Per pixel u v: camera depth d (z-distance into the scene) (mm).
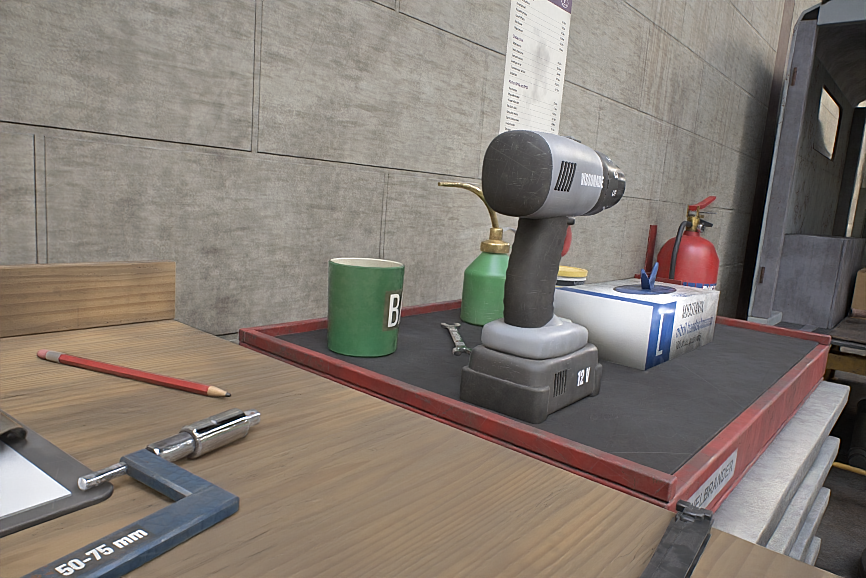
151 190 621
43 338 512
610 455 389
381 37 827
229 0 653
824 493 864
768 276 2212
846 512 2246
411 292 958
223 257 696
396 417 396
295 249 772
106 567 212
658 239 1761
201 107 648
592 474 392
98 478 268
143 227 621
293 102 735
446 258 1013
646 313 640
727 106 2067
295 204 761
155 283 595
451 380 558
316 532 257
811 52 2081
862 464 2579
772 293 2211
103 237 593
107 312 564
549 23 1139
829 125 3700
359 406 411
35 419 349
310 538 253
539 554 254
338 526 263
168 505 252
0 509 248
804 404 753
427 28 892
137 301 584
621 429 467
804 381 731
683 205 1882
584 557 254
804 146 2532
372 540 255
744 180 2388
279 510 272
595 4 1263
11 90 517
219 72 657
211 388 404
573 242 1355
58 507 255
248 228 715
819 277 2339
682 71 1698
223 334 712
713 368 678
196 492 264
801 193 2646
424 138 925
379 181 867
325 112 774
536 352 471
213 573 225
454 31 939
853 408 3545
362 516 273
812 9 2070
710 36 1828
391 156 877
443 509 284
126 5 576
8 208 529
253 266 728
